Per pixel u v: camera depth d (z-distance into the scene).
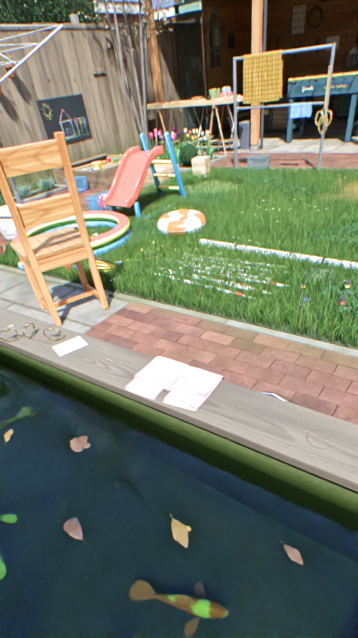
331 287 2.421
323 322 2.109
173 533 0.773
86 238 2.280
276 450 0.806
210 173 5.398
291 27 8.335
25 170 1.892
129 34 5.708
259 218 3.593
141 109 6.202
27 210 2.015
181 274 2.780
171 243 3.301
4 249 3.632
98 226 3.999
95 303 2.708
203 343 2.177
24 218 2.032
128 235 3.575
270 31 8.579
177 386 0.990
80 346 1.201
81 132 6.101
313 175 4.645
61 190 5.738
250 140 6.786
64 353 1.178
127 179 4.014
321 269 2.677
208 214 3.926
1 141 5.195
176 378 1.018
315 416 0.869
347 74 5.835
